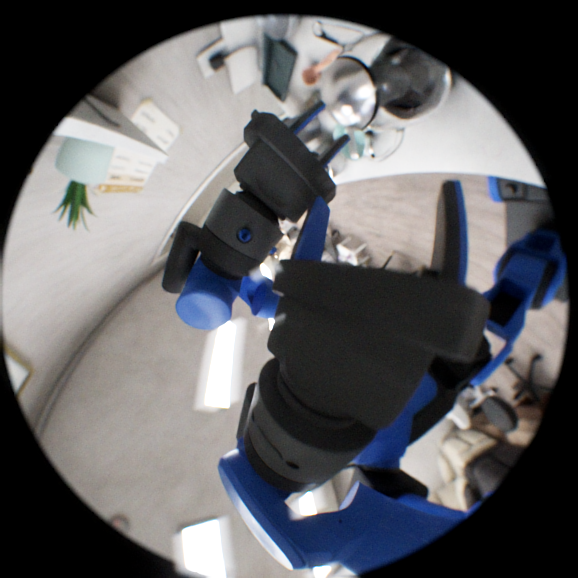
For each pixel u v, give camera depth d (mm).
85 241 201
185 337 1235
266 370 84
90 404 295
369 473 134
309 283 64
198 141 328
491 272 391
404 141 123
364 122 72
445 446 593
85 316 355
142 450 381
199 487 434
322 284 58
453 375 167
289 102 214
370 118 65
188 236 114
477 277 520
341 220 2256
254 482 53
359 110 60
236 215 98
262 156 82
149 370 764
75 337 302
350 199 1556
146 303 1027
